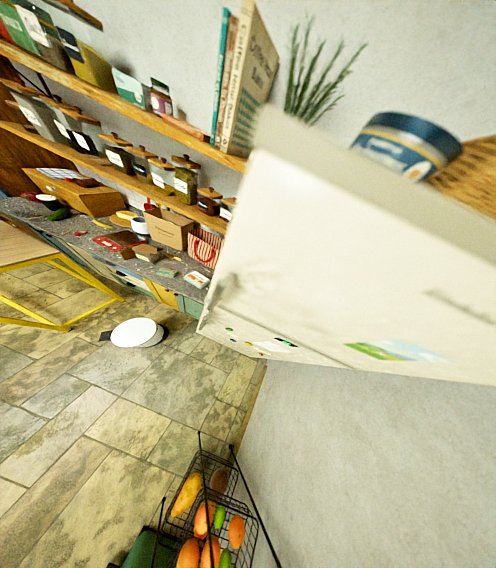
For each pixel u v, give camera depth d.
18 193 0.887
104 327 1.233
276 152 0.119
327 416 0.672
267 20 0.363
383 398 0.554
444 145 0.199
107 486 0.773
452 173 0.262
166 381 1.135
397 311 0.215
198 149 0.472
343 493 0.475
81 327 1.181
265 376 1.328
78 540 0.665
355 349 0.377
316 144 0.107
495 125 0.365
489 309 0.161
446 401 0.433
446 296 0.168
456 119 0.377
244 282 0.309
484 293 0.150
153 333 0.999
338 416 0.636
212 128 0.435
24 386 0.897
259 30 0.306
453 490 0.341
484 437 0.353
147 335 0.975
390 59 0.347
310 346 0.489
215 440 1.014
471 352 0.228
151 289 1.148
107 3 0.428
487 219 0.108
